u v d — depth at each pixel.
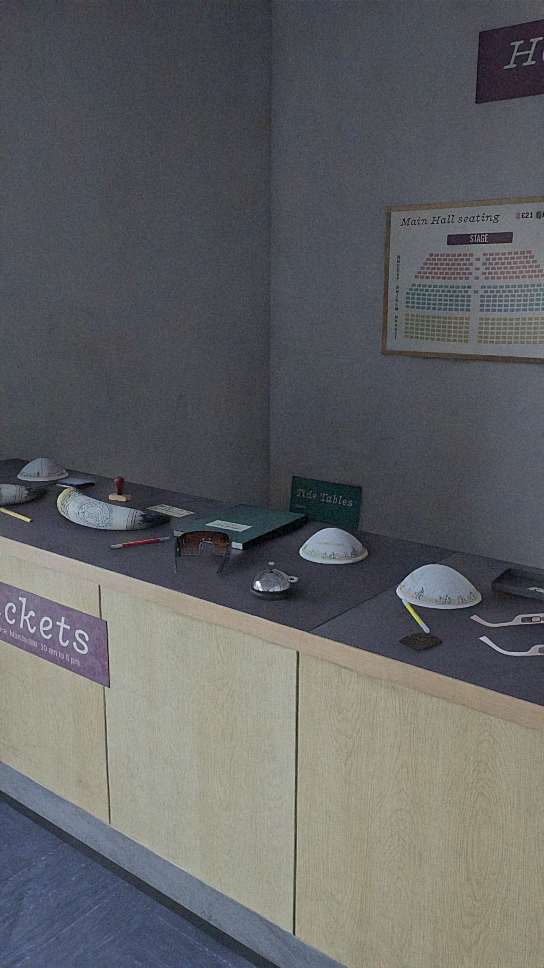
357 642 1.420
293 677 1.558
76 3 2.949
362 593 1.654
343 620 1.516
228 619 1.578
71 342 3.146
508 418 3.401
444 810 1.395
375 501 3.883
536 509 3.395
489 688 1.257
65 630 1.995
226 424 3.935
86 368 3.221
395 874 1.487
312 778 1.573
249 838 1.716
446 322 3.485
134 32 3.170
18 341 2.961
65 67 2.951
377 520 3.895
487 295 3.352
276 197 3.931
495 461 3.470
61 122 2.971
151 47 3.246
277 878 1.684
